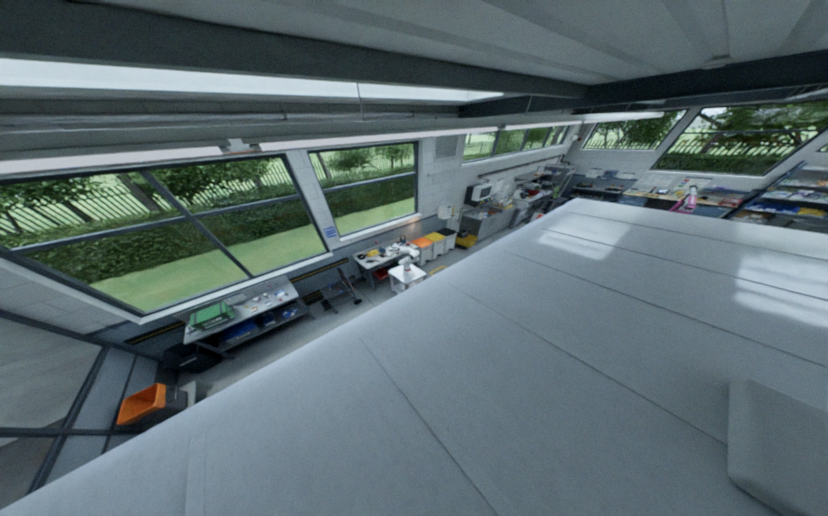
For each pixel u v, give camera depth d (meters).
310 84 1.428
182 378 2.462
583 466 0.516
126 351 2.124
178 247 5.097
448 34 0.704
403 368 0.755
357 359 0.795
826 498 0.419
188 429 0.629
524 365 0.740
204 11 0.471
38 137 0.471
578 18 0.656
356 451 0.564
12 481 1.767
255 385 0.731
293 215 6.357
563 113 4.704
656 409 0.608
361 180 6.971
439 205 3.942
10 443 2.002
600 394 0.649
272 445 0.585
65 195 4.628
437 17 0.560
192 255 5.413
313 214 2.567
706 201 4.593
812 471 0.451
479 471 0.515
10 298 1.490
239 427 0.626
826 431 0.504
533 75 1.401
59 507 0.505
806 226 3.466
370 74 0.785
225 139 0.647
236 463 0.557
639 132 9.724
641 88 1.674
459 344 0.826
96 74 0.956
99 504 0.506
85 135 0.504
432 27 0.654
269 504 0.491
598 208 1.997
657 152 4.951
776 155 6.021
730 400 0.606
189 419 0.652
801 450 0.479
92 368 1.781
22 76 0.864
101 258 4.442
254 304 2.516
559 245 1.442
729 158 6.415
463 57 0.892
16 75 0.856
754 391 0.586
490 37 0.708
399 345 0.837
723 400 0.618
